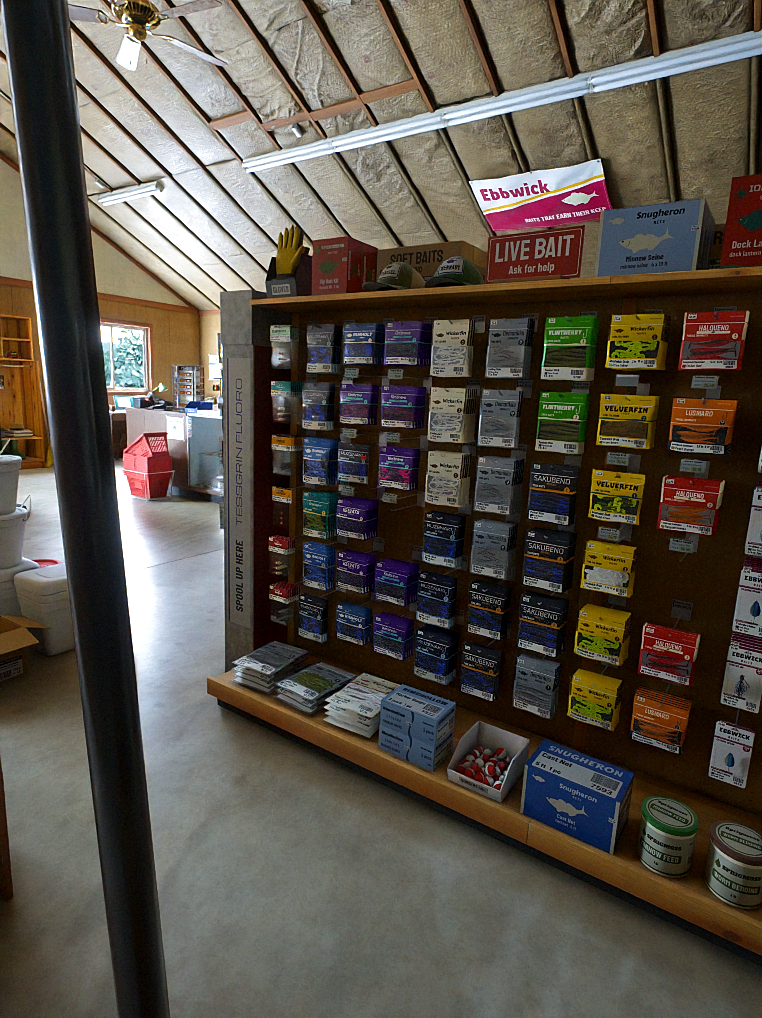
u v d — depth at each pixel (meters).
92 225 8.622
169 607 3.358
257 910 1.451
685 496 1.513
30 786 1.852
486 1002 1.256
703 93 4.257
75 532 0.075
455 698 2.205
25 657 2.521
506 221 5.990
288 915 1.441
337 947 1.364
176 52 5.261
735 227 1.363
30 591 2.661
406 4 4.276
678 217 1.443
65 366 0.071
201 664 2.699
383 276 1.958
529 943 1.395
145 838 0.088
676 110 4.437
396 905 1.482
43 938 1.355
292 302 2.100
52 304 0.069
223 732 2.182
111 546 0.078
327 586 2.287
